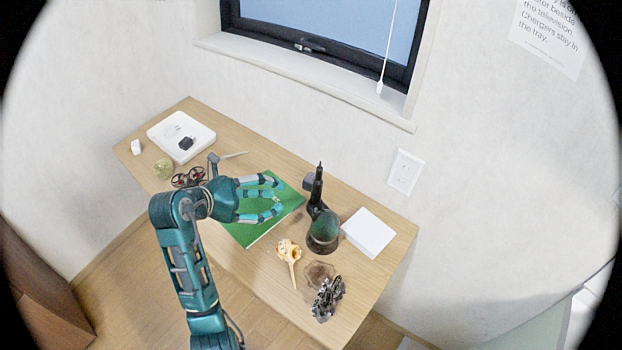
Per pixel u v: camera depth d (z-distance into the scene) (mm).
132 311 1163
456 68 440
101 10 734
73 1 595
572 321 404
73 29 671
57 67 694
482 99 440
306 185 782
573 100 302
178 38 909
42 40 567
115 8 784
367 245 665
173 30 898
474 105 458
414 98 528
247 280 619
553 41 276
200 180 775
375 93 632
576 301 439
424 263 816
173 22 867
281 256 639
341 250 683
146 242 1442
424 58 462
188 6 766
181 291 443
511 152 453
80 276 1193
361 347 1160
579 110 301
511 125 425
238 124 978
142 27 954
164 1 819
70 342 780
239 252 664
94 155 1059
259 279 623
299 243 691
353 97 619
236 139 926
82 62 792
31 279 654
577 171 355
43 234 901
